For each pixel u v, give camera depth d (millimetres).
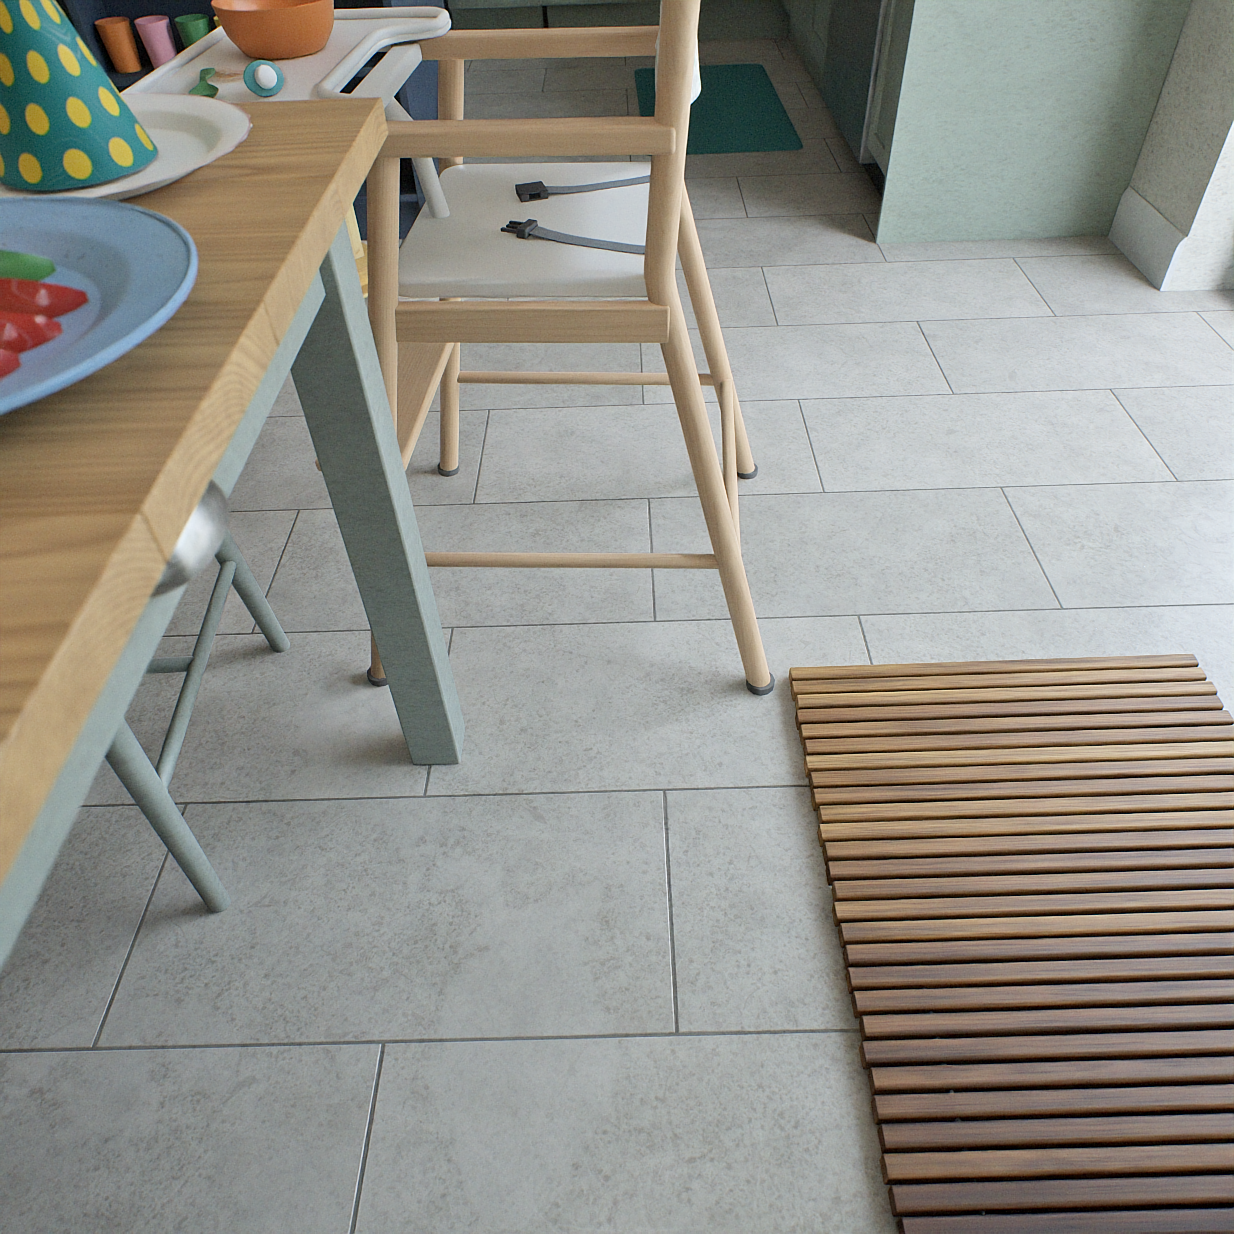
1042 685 1240
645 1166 862
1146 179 2141
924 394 1800
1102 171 2187
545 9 4114
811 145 2826
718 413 1774
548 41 1104
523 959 1009
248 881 1087
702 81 3320
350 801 1163
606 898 1058
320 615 1407
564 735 1228
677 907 1047
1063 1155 838
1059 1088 890
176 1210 848
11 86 579
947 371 1858
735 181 2632
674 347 989
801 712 1214
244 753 1223
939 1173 831
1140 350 1894
